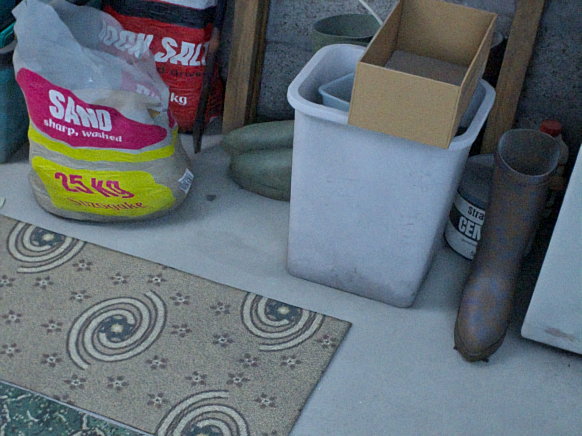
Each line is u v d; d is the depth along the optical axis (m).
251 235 2.441
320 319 2.257
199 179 2.572
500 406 2.132
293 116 2.759
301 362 2.164
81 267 2.309
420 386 2.153
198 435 2.008
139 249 2.376
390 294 2.290
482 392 2.155
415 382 2.160
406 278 2.247
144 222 2.443
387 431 2.062
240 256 2.387
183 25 2.520
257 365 2.148
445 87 1.893
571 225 2.022
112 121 2.283
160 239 2.406
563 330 2.176
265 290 2.316
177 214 2.473
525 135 2.137
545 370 2.213
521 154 2.166
